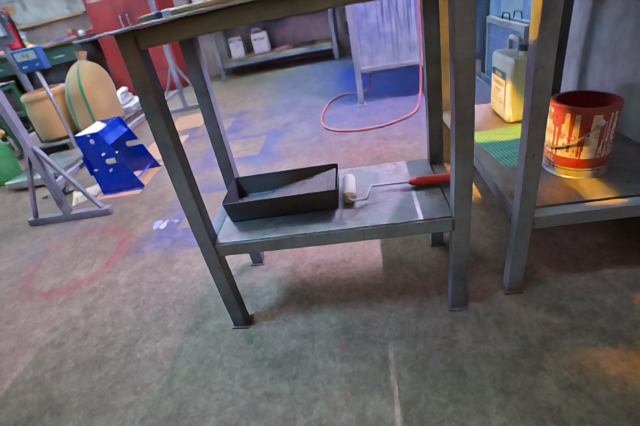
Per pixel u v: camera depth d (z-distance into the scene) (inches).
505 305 37.94
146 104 28.23
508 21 66.55
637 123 44.51
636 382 28.73
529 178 31.63
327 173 39.99
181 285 50.32
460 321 37.45
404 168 41.74
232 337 41.08
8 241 72.00
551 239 44.82
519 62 47.13
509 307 37.62
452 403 30.44
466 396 30.70
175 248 58.36
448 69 56.65
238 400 34.27
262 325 41.88
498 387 30.76
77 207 79.82
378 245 50.23
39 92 110.32
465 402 30.27
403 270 45.35
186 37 25.44
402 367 34.34
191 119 122.51
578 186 36.37
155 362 39.66
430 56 35.45
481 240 47.22
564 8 50.71
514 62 47.23
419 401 31.19
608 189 35.03
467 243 34.14
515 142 46.68
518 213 33.75
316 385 34.36
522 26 61.07
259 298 45.67
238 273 50.44
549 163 39.26
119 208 74.94
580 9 52.60
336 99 111.00
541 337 33.90
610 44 47.43
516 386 30.48
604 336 32.59
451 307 38.87
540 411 28.34
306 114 103.59
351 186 37.68
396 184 39.10
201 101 39.06
